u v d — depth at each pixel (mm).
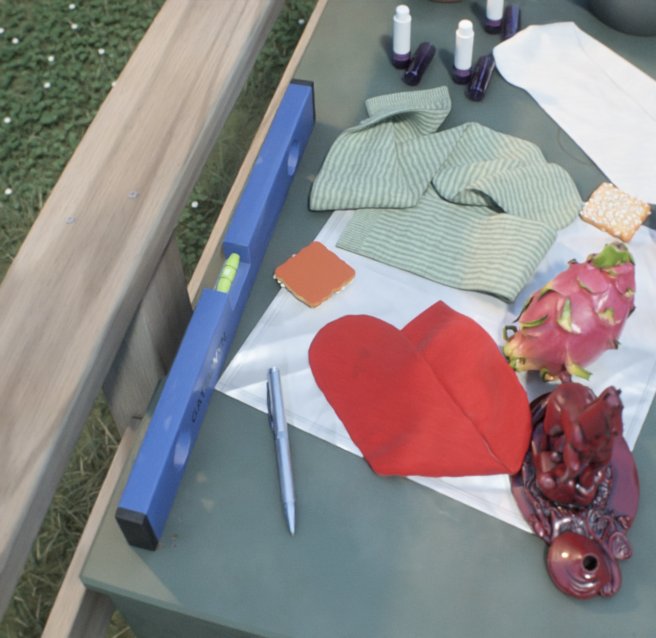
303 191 929
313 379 816
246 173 1052
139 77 791
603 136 956
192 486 768
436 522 745
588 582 695
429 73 1015
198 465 777
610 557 711
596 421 644
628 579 712
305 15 2942
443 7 1076
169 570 729
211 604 714
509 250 854
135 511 700
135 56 806
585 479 707
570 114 974
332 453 780
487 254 863
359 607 710
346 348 827
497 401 781
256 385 814
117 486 769
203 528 748
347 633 699
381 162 911
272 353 831
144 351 794
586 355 765
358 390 806
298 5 2958
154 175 730
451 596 712
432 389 792
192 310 857
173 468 744
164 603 717
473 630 697
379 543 737
